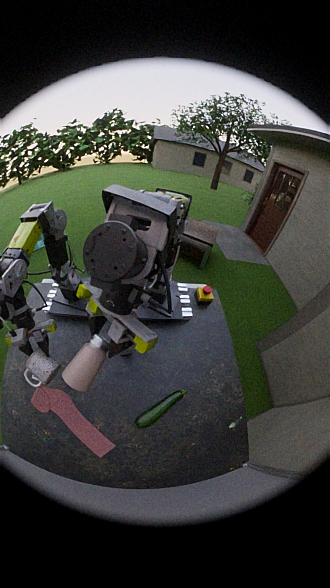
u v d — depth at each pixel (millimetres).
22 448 151
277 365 1081
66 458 207
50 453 196
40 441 215
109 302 200
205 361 527
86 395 389
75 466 194
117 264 125
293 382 830
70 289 508
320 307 709
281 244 2191
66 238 391
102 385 423
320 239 1318
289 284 2074
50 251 382
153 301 202
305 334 829
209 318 653
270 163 1838
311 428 253
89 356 215
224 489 127
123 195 141
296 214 1689
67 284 469
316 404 454
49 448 210
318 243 1371
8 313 211
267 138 1516
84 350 219
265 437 455
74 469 183
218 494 110
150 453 290
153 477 221
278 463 167
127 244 122
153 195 178
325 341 618
